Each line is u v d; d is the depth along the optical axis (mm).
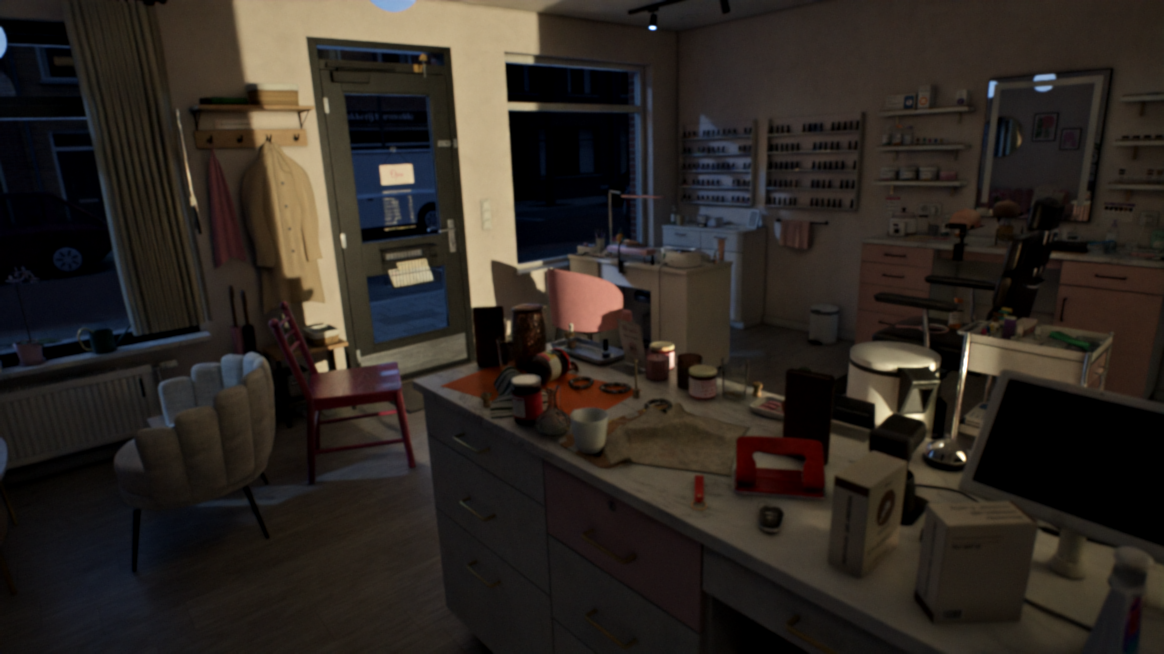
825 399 1274
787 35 5041
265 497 3064
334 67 3954
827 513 1139
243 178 3670
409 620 2204
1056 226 2668
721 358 4550
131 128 3160
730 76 5512
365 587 2385
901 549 1027
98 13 3003
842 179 4935
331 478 3229
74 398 3286
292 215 3829
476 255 4875
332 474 3270
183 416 2403
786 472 1261
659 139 5932
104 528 2836
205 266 3693
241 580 2447
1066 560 929
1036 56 3842
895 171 4625
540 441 1476
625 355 1981
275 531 2774
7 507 2846
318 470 3318
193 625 2209
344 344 3998
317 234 3952
